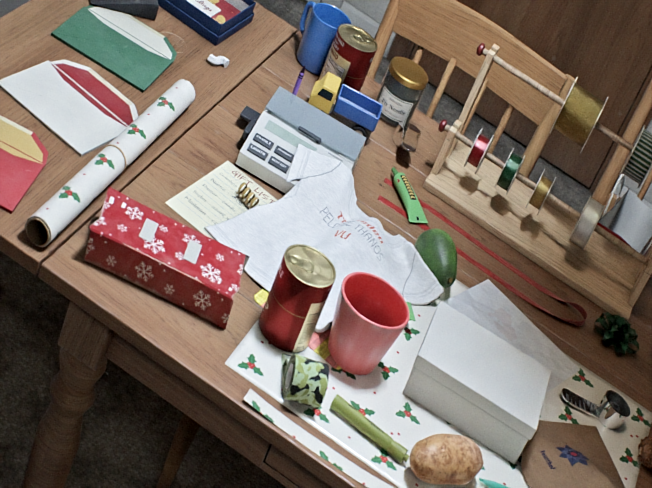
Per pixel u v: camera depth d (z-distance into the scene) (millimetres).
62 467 2069
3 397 2762
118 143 2078
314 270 1923
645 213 2841
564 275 2405
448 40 2673
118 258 1904
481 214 2434
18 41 2250
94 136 2133
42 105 2136
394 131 2554
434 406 1983
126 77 2296
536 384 2023
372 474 1840
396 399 1977
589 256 2486
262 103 2428
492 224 2425
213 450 2901
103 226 1904
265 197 2214
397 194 2394
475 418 1970
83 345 1949
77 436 2057
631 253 2402
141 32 2433
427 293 2187
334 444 1852
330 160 2277
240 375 1875
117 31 2401
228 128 2321
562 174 4497
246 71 2487
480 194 2485
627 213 2868
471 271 2312
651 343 2384
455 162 2533
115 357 1966
